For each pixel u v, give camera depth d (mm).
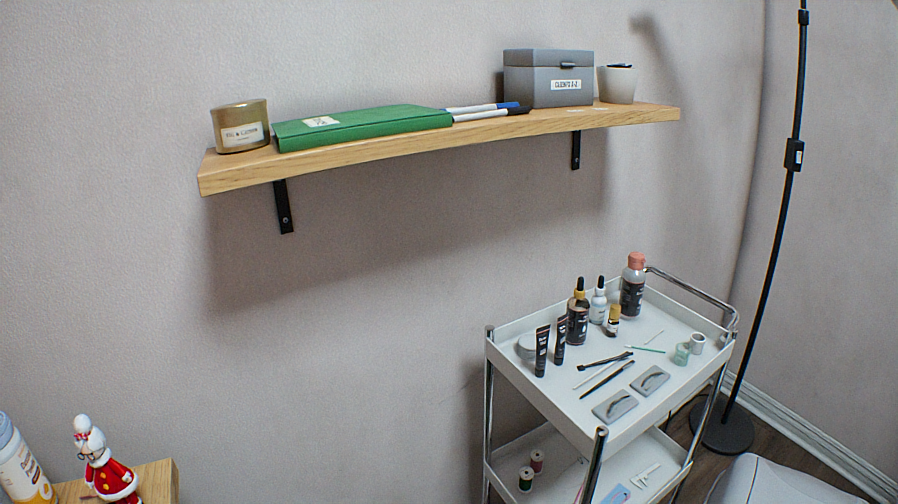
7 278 424
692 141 1076
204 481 683
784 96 1160
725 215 1312
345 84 607
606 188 946
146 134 491
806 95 1079
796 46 1062
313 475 800
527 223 859
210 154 487
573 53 647
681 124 1027
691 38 954
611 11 800
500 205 813
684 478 845
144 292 548
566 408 657
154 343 575
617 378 707
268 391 697
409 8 613
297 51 558
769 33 1143
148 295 552
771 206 1304
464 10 655
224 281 607
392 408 842
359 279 718
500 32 699
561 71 646
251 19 513
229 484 712
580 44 787
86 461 553
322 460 799
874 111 854
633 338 804
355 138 464
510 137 545
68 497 404
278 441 737
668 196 1086
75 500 404
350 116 534
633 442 950
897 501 781
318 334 712
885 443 886
